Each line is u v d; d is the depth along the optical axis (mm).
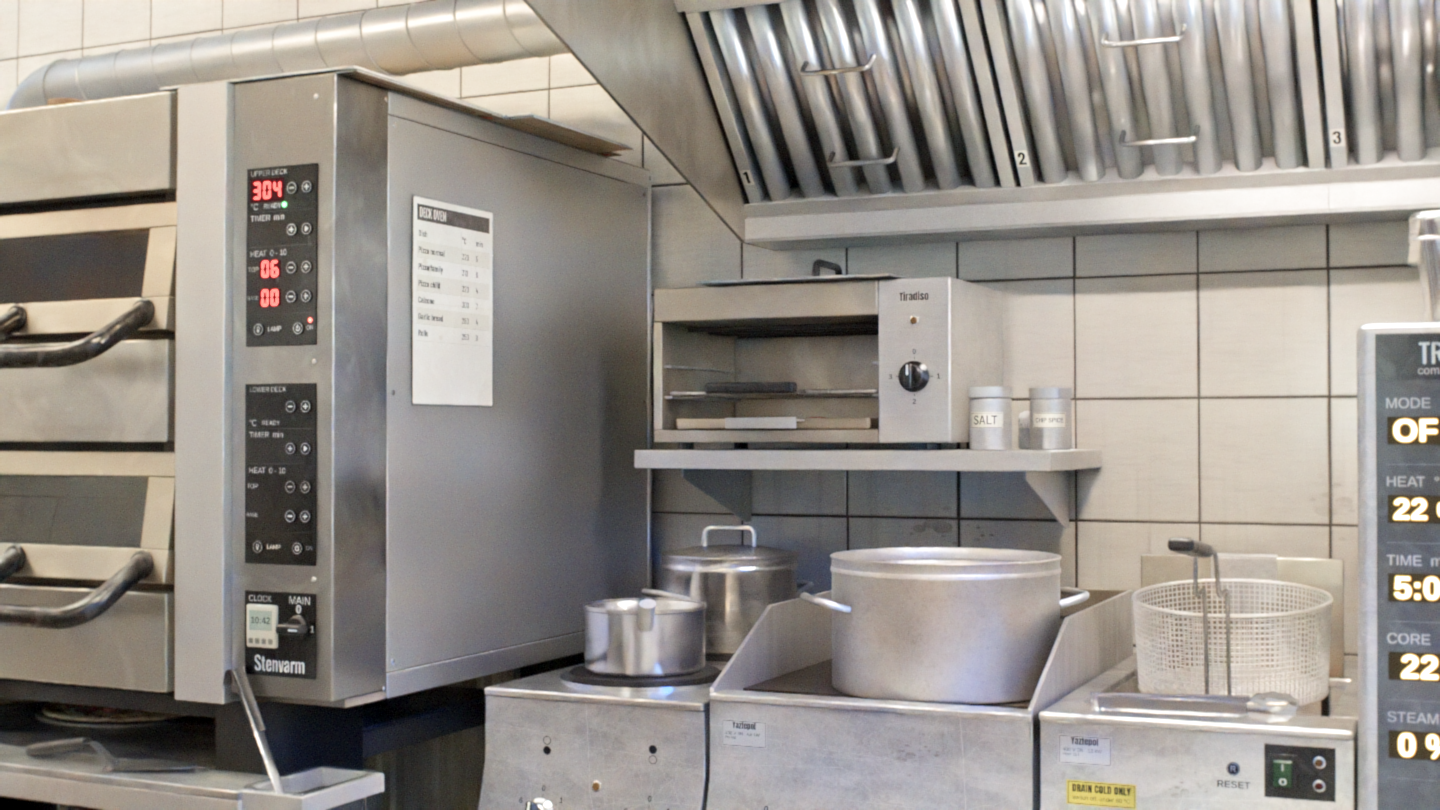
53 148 2412
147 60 3289
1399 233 2578
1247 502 2666
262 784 2188
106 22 3693
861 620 2235
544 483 2692
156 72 3274
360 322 2256
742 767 2230
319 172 2217
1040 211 2662
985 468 2486
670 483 3092
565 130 2646
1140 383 2740
